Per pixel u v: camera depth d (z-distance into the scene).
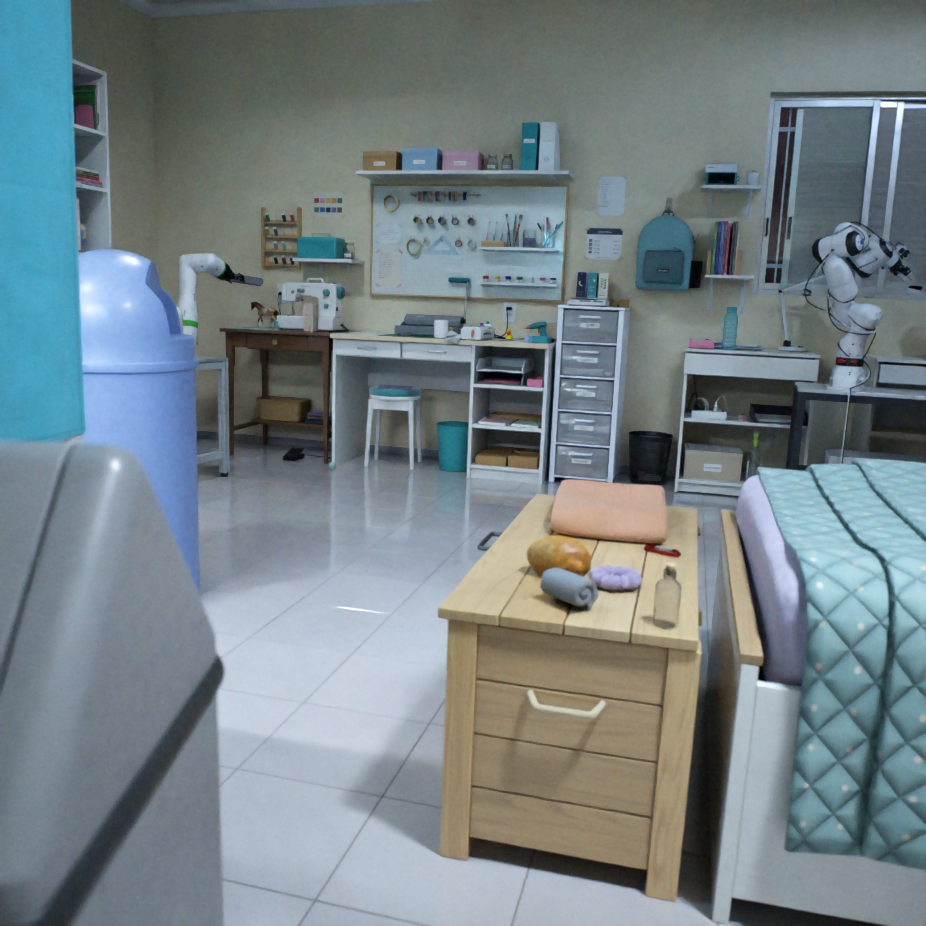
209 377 5.607
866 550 1.364
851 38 4.331
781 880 1.309
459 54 4.844
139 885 0.593
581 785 1.405
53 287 1.134
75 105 4.460
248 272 5.408
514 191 4.877
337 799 1.650
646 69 4.607
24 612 0.501
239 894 1.374
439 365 5.159
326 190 5.184
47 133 1.097
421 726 1.949
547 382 4.514
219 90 5.247
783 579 1.300
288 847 1.499
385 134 5.032
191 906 0.719
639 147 4.686
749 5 4.424
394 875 1.437
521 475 4.650
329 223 5.215
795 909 1.384
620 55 4.628
